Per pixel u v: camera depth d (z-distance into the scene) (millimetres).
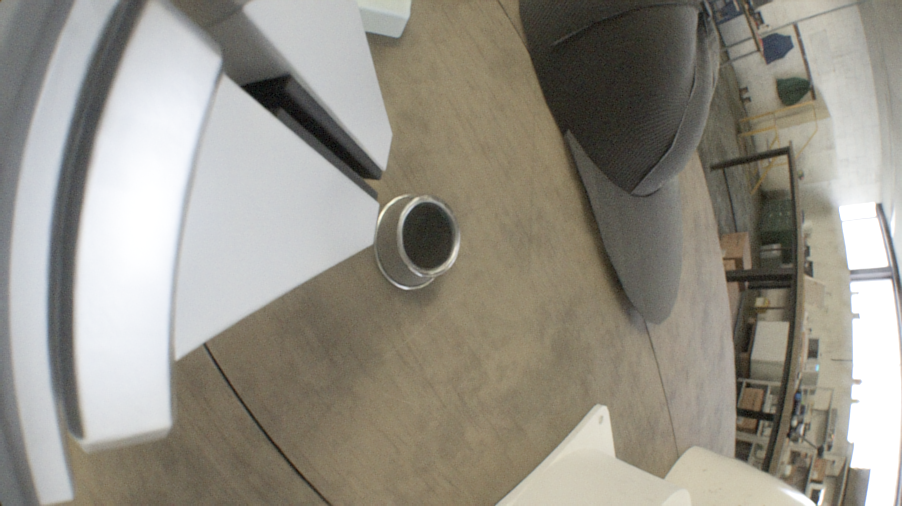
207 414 91
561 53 154
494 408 150
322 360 116
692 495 200
